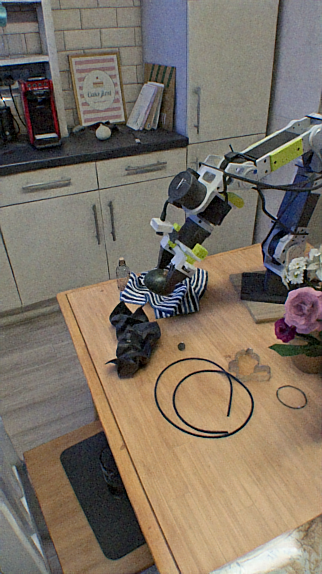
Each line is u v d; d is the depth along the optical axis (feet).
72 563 2.583
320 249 1.812
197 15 5.471
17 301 6.668
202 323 3.221
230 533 1.869
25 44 6.273
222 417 2.451
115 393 2.638
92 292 3.650
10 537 1.603
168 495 2.048
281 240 3.060
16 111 6.753
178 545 1.831
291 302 1.860
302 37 5.749
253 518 1.925
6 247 6.097
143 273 3.850
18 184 5.682
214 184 2.433
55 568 3.796
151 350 2.973
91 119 7.118
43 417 5.393
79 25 6.447
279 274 3.243
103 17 6.525
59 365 6.217
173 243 2.639
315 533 1.839
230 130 6.683
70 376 6.013
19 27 6.099
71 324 3.285
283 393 2.593
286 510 1.949
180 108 6.373
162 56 6.451
